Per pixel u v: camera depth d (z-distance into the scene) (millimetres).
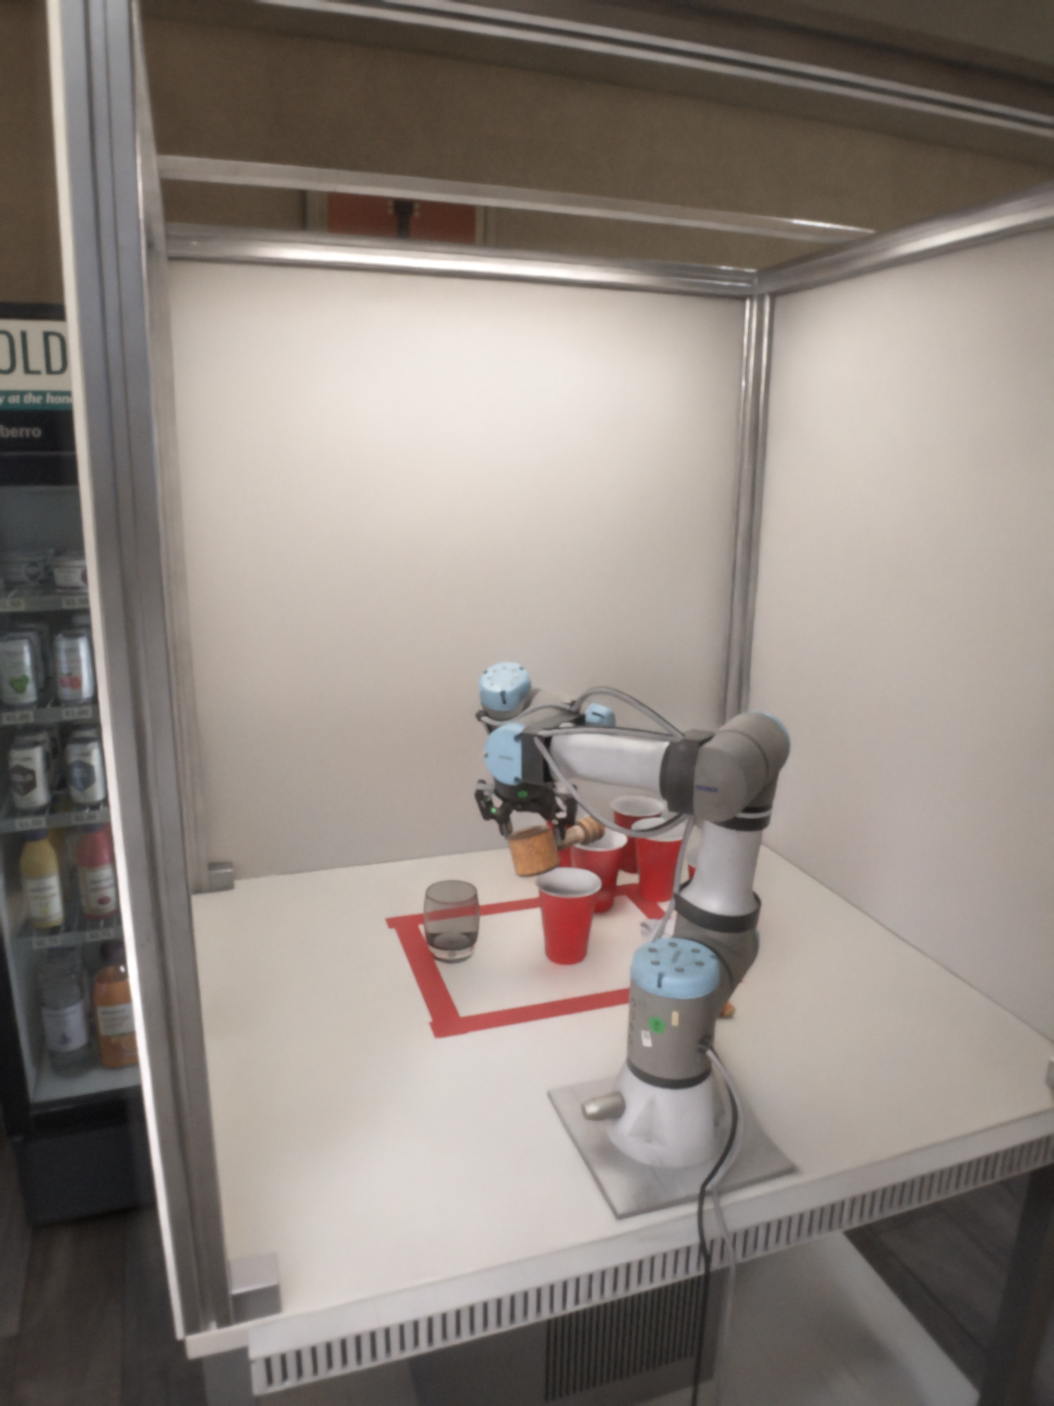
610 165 2317
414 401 1513
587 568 1679
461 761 1690
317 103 2056
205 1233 733
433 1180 936
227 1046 1147
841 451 1492
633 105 2300
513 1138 998
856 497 1466
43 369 1456
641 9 626
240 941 1402
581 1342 1222
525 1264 839
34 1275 1745
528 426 1583
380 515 1540
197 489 1440
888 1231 1889
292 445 1470
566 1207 903
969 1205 1954
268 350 1425
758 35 647
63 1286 1724
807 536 1594
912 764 1388
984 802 1258
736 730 945
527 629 1670
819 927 1466
